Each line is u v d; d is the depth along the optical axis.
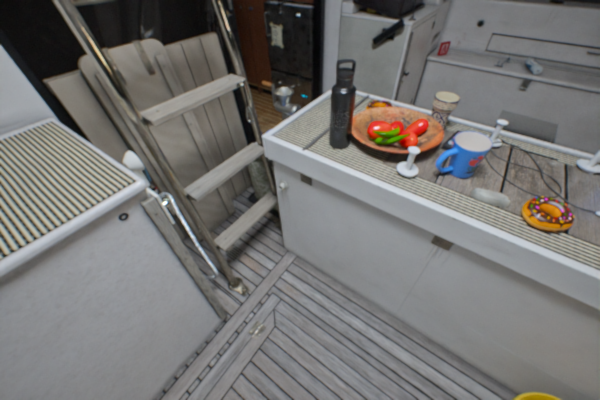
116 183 0.546
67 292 0.537
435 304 0.925
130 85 0.963
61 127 0.706
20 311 0.481
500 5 1.998
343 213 0.922
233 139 1.490
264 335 1.103
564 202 0.678
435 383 0.983
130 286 0.662
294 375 1.002
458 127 0.949
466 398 0.951
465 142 0.736
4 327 0.470
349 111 0.755
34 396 0.568
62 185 0.542
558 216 0.602
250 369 1.017
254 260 1.357
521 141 0.884
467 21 2.164
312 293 1.231
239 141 1.533
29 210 0.493
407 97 2.236
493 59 2.143
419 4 1.827
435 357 1.044
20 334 0.496
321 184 0.896
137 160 0.674
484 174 0.758
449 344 1.027
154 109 0.756
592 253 0.573
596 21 1.777
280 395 0.959
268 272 1.308
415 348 1.067
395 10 1.608
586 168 0.753
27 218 0.479
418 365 1.024
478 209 0.666
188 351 1.009
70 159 0.605
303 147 0.861
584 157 0.820
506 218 0.644
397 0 1.576
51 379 0.585
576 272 0.546
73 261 0.523
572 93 1.841
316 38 1.924
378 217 0.828
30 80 0.782
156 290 0.741
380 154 0.833
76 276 0.540
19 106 0.704
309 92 2.321
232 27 1.308
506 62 2.092
